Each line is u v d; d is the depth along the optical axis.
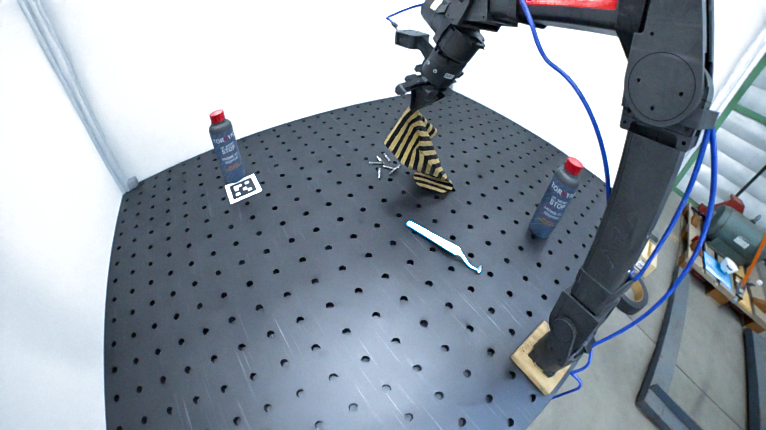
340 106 0.904
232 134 0.534
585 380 0.827
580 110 0.662
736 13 0.212
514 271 0.447
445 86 0.400
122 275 0.393
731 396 0.578
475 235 0.507
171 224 0.501
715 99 0.299
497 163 0.692
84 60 0.344
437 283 0.432
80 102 0.372
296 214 0.535
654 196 0.139
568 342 0.236
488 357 0.339
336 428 0.269
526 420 0.263
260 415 0.270
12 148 0.193
